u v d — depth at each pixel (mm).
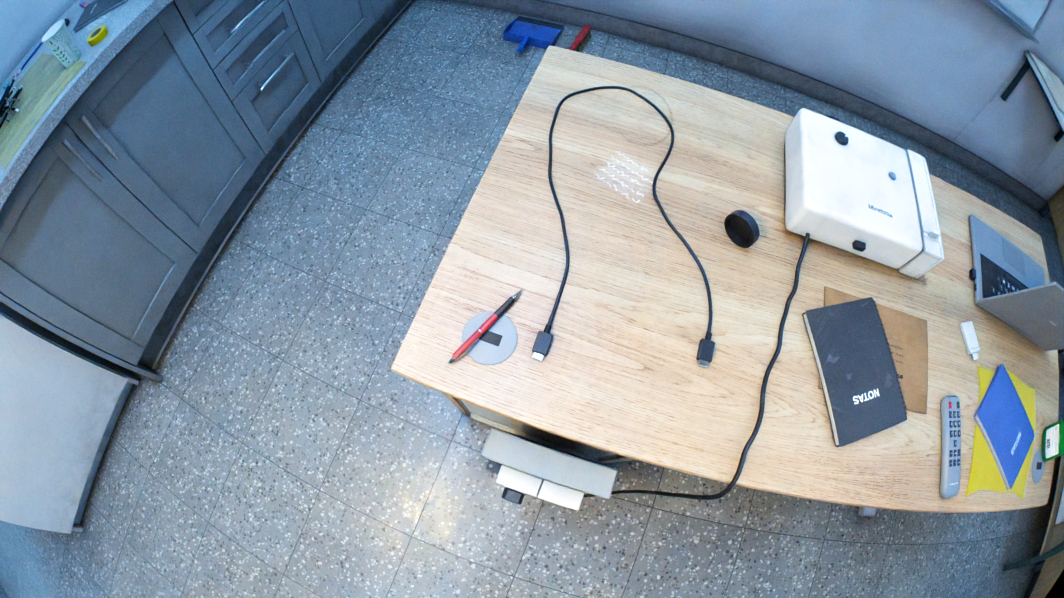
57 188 778
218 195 1381
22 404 730
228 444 1166
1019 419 444
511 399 564
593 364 586
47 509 756
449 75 1961
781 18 1679
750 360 578
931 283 620
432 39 2102
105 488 1025
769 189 727
